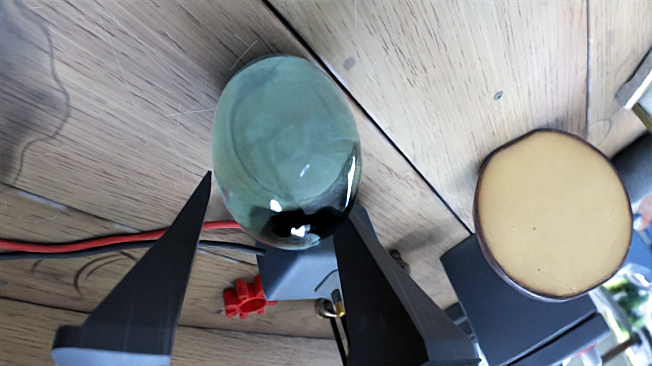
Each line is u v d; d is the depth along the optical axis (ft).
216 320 1.221
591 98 0.972
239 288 1.030
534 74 0.807
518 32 0.692
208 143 0.644
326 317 1.375
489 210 0.943
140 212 0.714
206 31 0.496
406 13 0.582
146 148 0.606
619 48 0.838
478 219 0.944
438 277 1.686
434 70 0.697
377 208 1.016
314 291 0.887
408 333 0.403
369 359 0.468
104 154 0.584
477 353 0.399
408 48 0.637
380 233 1.139
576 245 0.859
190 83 0.546
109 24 0.442
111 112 0.534
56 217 0.647
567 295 0.830
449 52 0.675
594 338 1.052
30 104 0.475
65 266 0.758
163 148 0.619
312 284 0.851
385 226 1.115
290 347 1.547
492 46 0.698
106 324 0.266
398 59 0.648
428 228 1.233
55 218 0.648
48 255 0.694
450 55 0.681
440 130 0.846
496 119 0.890
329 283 0.863
